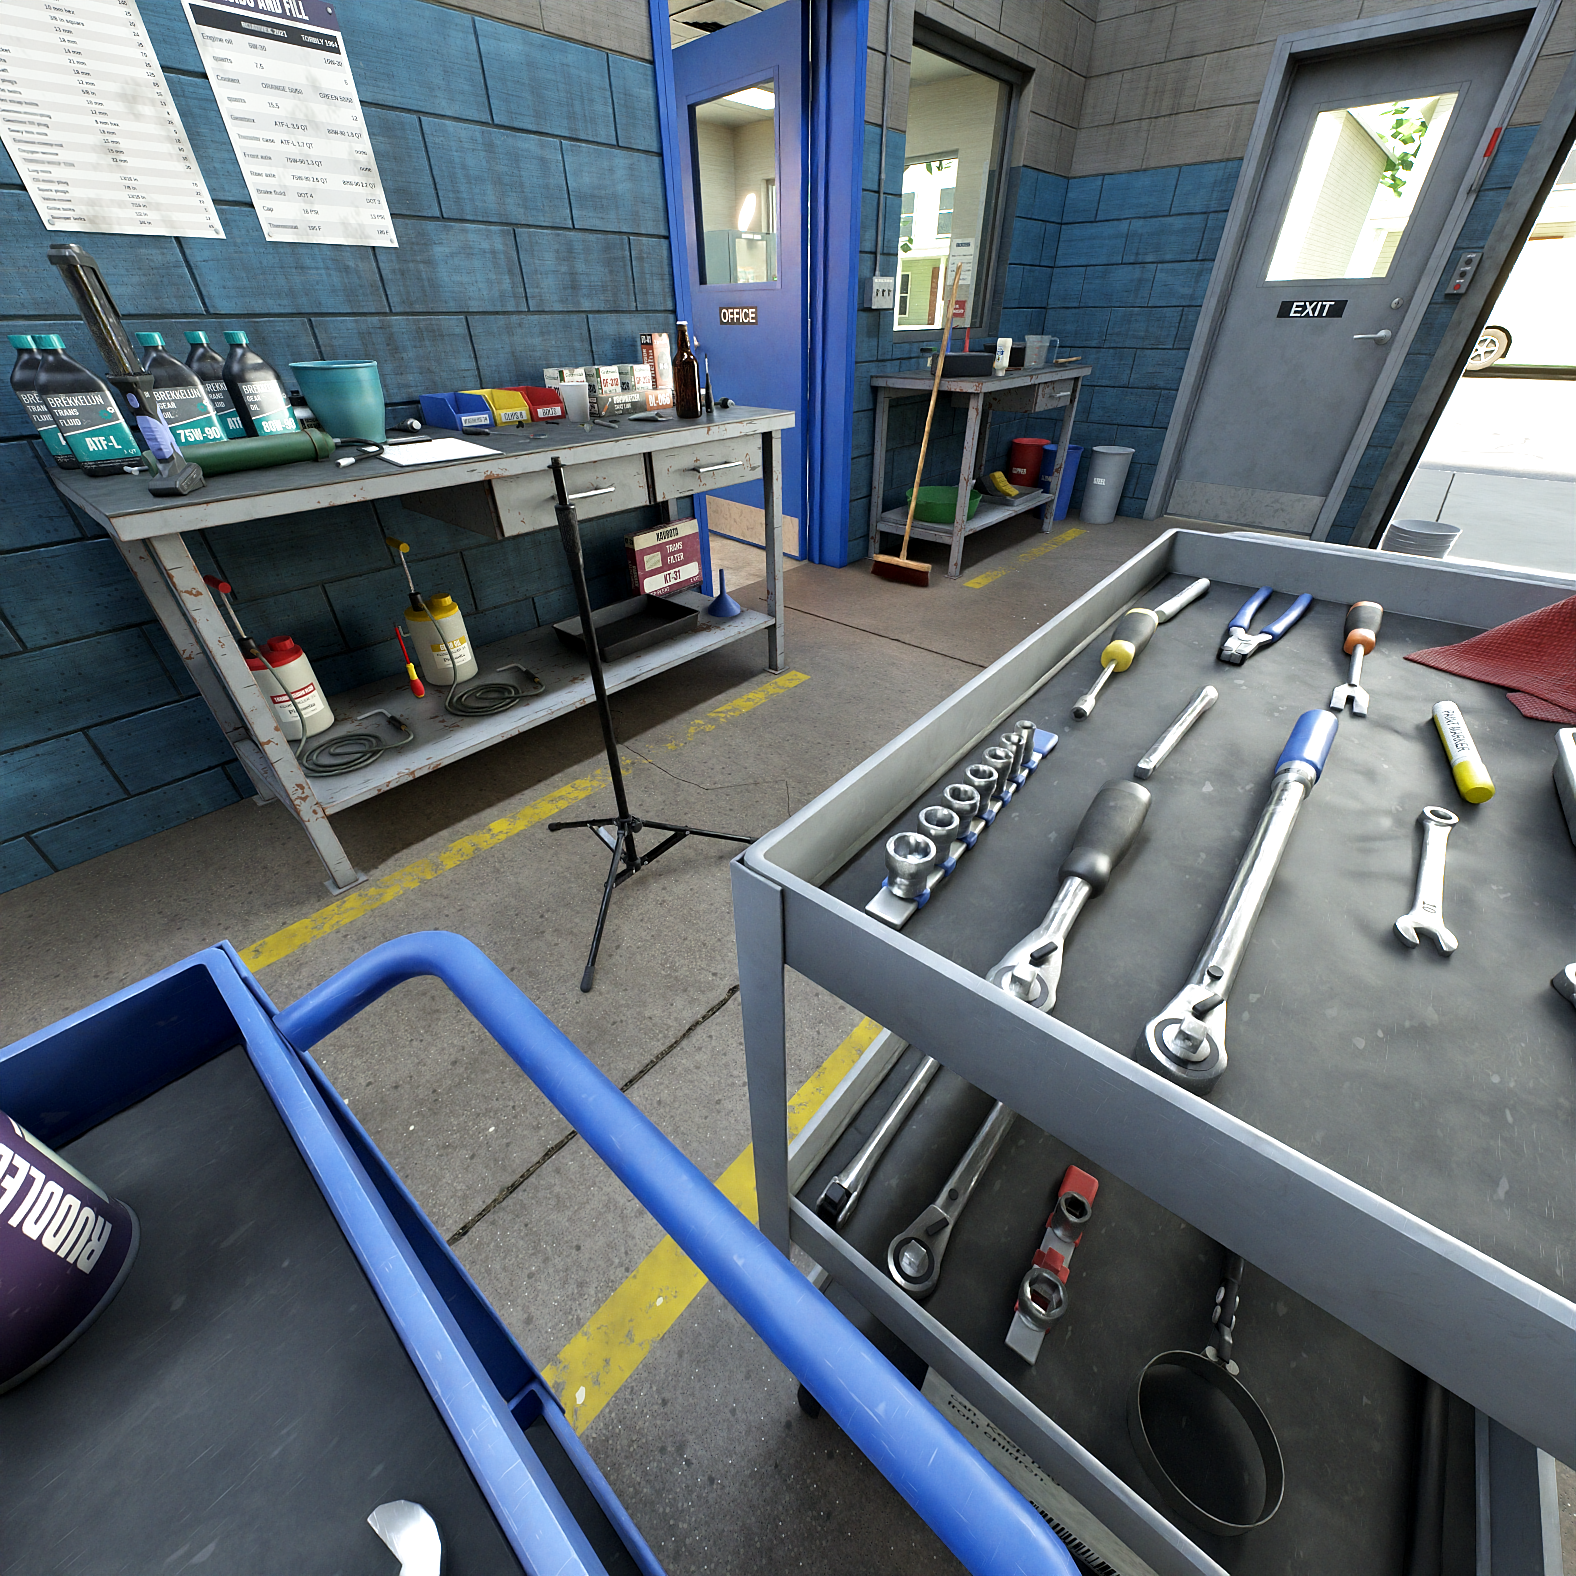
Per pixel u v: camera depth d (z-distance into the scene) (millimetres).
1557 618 593
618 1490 796
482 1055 1265
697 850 1742
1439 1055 301
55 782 1629
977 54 3089
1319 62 3216
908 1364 754
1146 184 3690
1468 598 698
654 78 2040
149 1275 254
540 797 1939
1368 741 518
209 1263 257
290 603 1849
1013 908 377
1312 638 679
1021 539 4061
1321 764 456
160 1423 220
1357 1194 208
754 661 2679
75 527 1497
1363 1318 224
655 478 1873
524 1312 939
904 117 2820
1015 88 3377
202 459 1292
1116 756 504
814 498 3517
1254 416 3943
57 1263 229
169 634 1634
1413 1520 413
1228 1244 248
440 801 1927
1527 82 2785
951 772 489
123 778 1722
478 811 1887
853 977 324
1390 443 3511
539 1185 1076
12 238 1294
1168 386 4020
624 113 2015
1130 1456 445
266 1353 234
